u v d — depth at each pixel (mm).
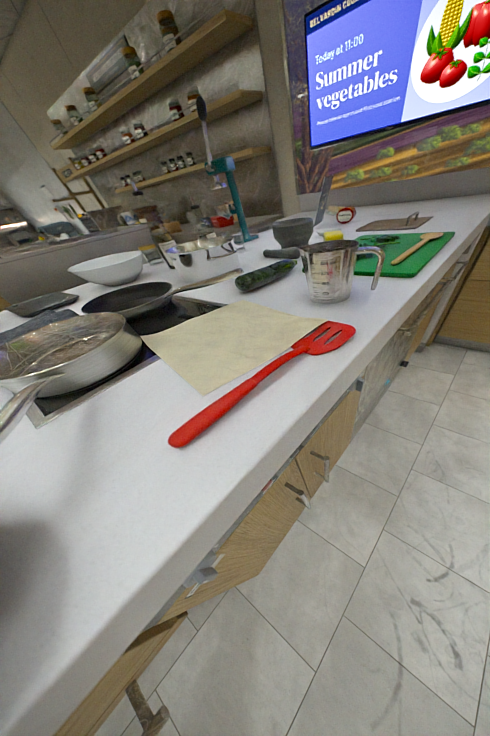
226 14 1047
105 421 297
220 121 1533
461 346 1477
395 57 839
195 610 728
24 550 192
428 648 605
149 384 344
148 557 175
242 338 405
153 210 2229
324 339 353
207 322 468
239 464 223
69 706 159
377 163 1264
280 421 255
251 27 1143
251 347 378
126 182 2203
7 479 251
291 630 665
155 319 529
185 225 2295
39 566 182
